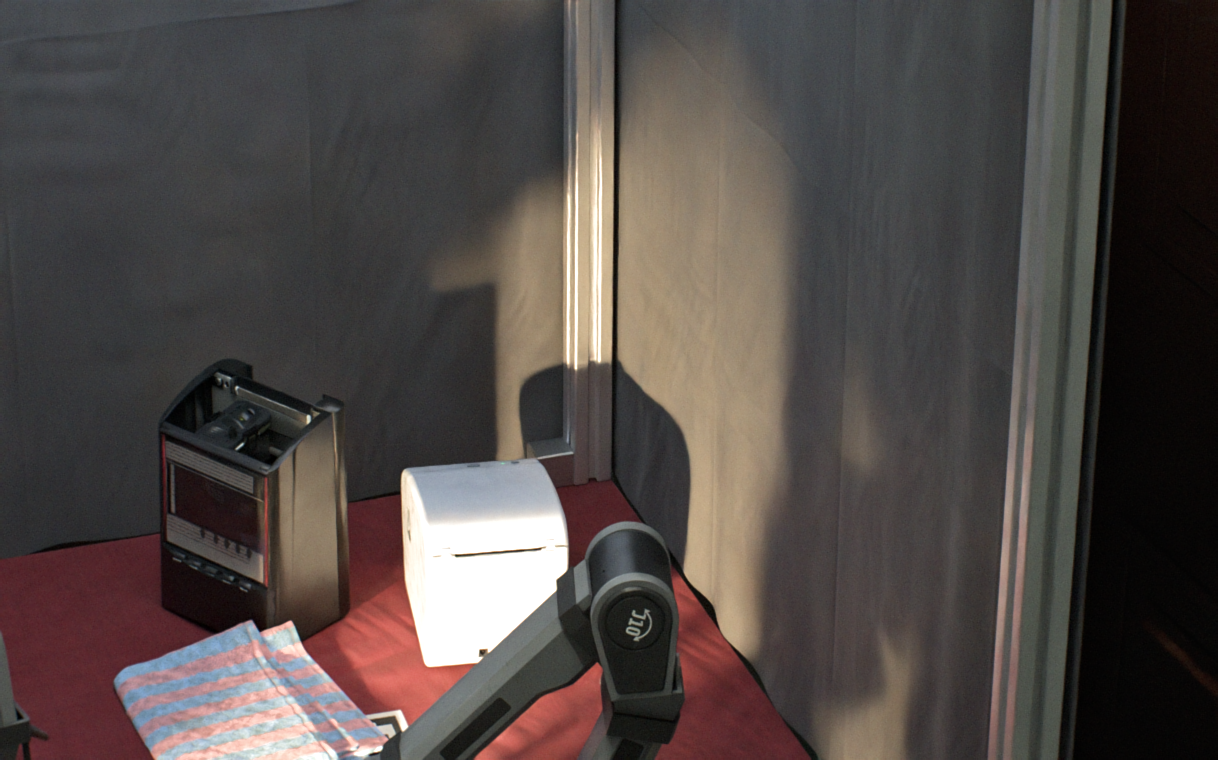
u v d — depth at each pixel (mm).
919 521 2678
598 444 3406
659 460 3294
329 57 3183
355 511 3364
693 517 3211
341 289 3285
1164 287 3207
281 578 3088
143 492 3300
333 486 3112
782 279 2898
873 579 2792
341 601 3167
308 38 3167
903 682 2755
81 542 3438
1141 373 3275
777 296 2919
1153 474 3282
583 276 3322
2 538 3264
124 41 3107
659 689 2319
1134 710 3379
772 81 2863
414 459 3392
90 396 3242
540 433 3426
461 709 2343
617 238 3333
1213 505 3181
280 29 3155
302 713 3002
